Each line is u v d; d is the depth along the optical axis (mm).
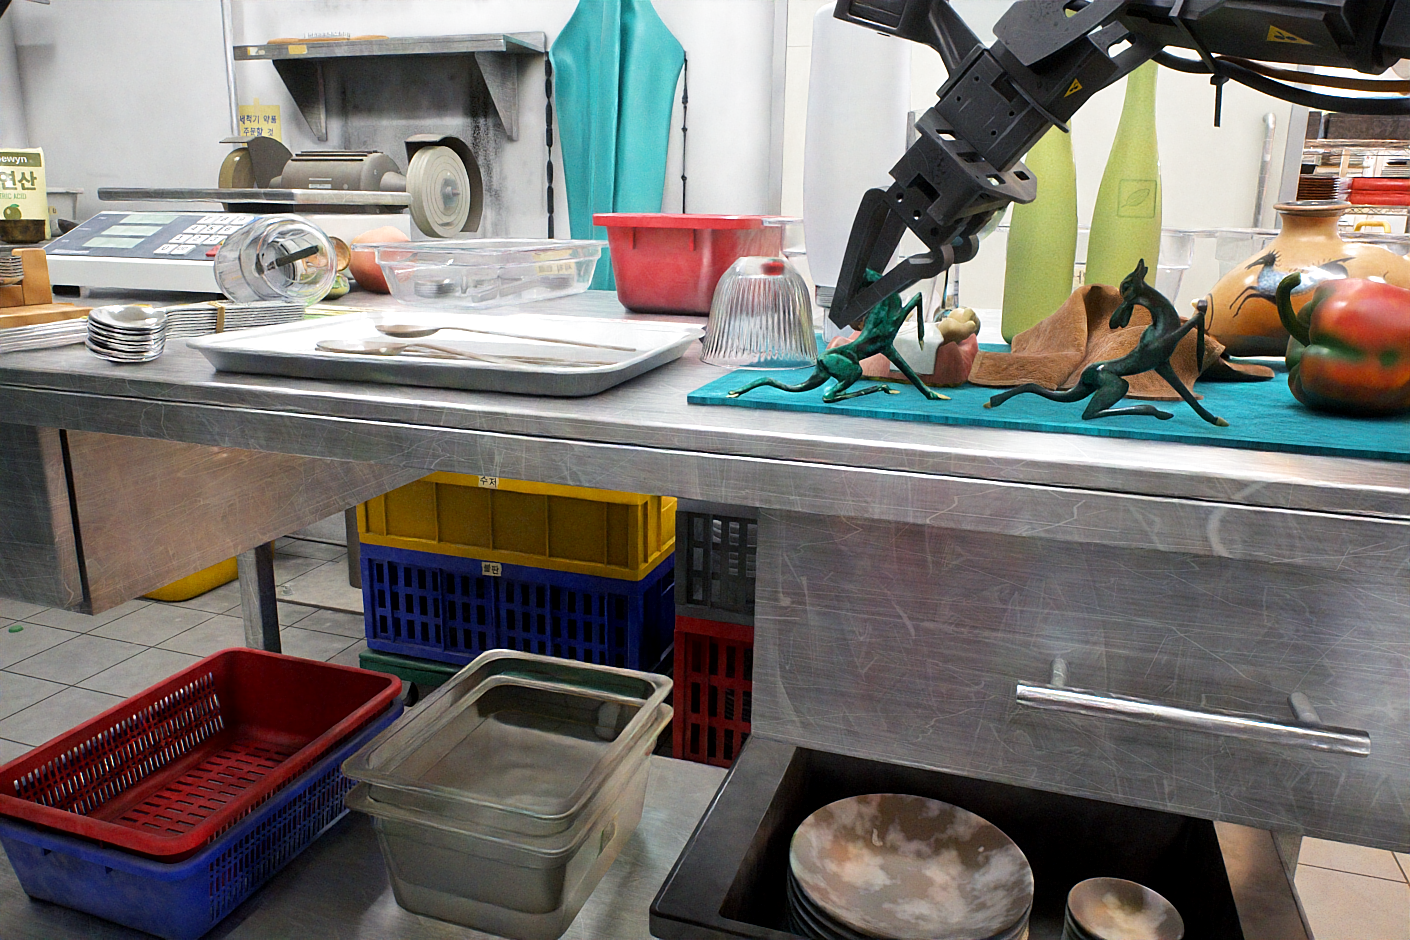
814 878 951
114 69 2782
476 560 1775
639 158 2274
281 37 2595
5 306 843
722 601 1652
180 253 1077
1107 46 489
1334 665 472
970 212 478
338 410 580
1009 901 919
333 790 1231
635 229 1006
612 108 2187
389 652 1904
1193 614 487
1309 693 479
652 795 1336
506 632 1801
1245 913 845
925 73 2094
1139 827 1051
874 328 550
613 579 1697
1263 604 476
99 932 1059
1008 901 920
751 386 561
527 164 2465
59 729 1849
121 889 1038
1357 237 3771
